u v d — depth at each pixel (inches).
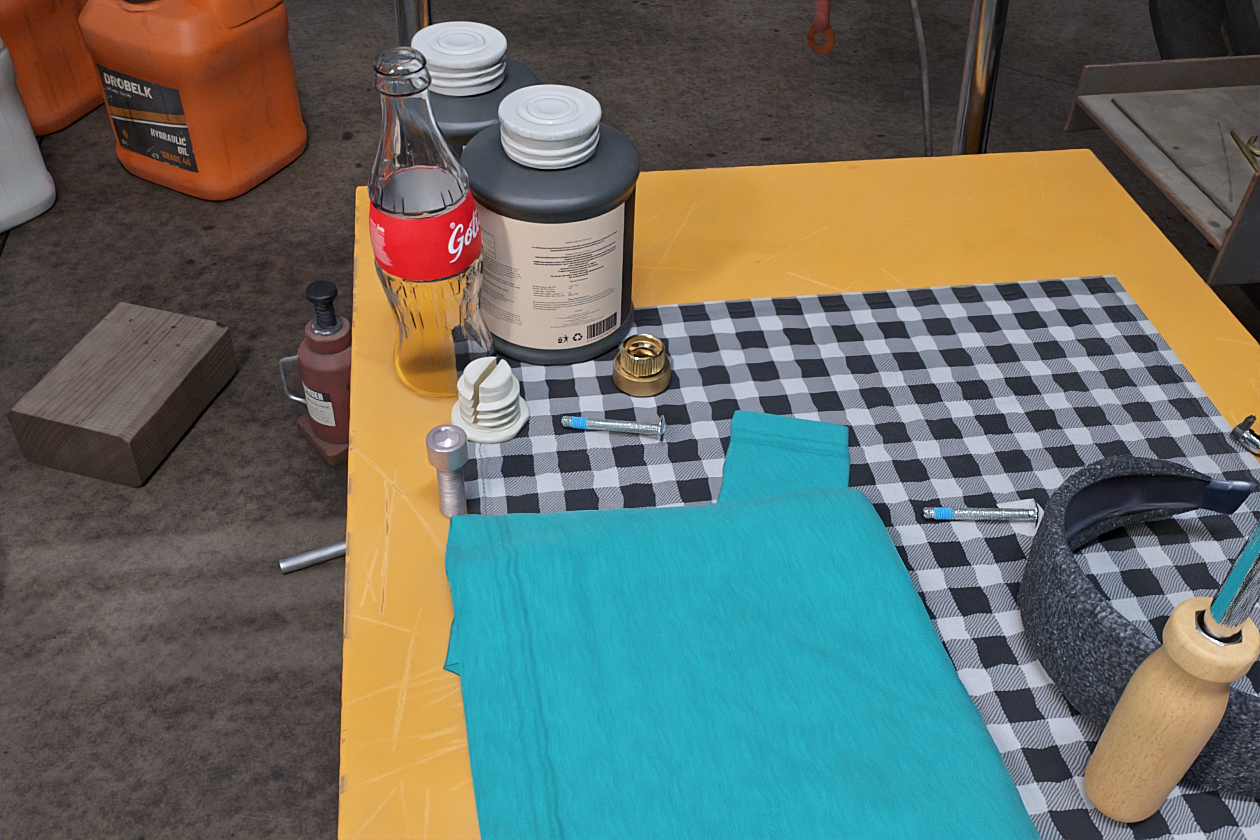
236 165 83.58
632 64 103.12
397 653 19.02
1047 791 17.51
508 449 22.55
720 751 17.43
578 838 16.43
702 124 95.59
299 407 68.93
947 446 23.02
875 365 24.79
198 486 63.98
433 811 17.01
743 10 112.30
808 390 24.11
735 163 91.19
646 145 92.79
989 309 26.38
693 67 103.08
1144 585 20.56
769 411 23.60
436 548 20.69
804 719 17.92
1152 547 21.23
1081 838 16.99
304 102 96.11
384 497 21.56
